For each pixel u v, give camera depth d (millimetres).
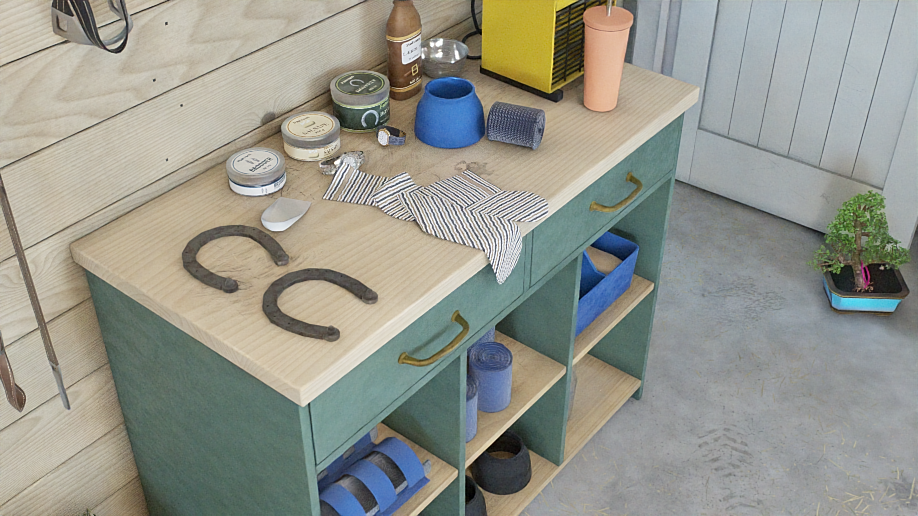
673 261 3027
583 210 1897
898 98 2806
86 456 1842
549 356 2147
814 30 2857
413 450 1941
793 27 2890
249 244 1632
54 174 1564
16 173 1511
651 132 1958
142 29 1590
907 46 2724
